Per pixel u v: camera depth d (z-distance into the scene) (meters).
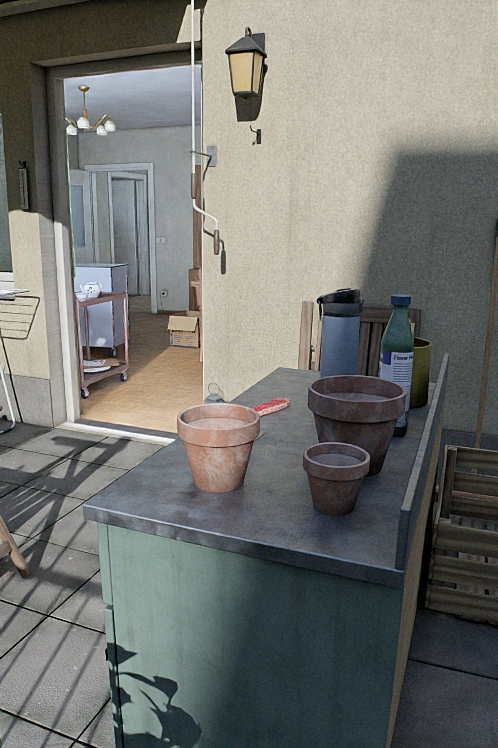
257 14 2.707
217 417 0.940
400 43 2.520
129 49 2.987
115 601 0.870
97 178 8.791
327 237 2.843
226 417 0.939
